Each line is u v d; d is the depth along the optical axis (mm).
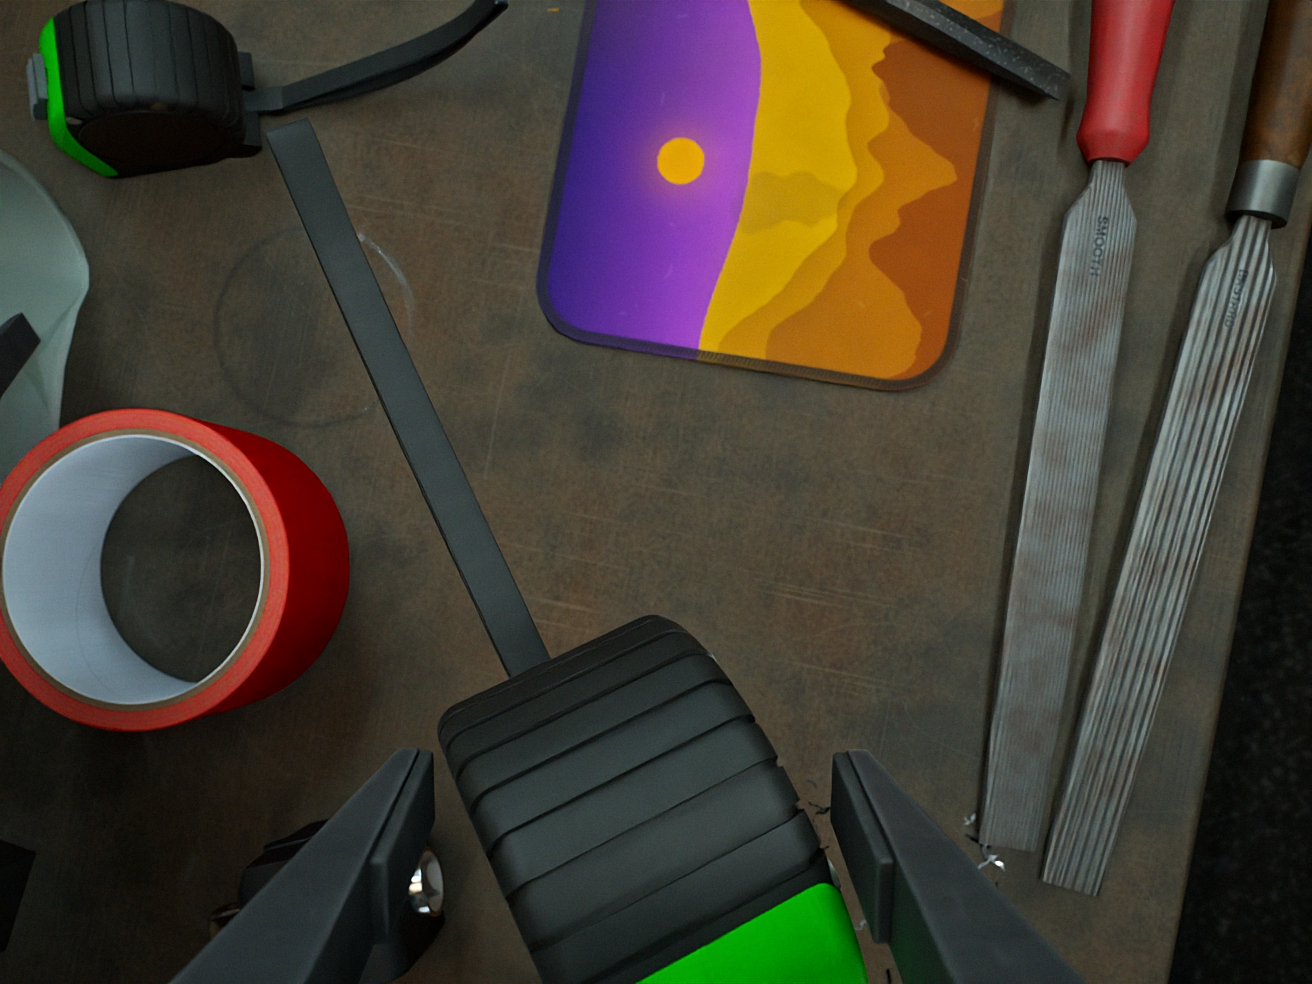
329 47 457
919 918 123
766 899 142
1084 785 420
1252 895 1244
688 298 440
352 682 447
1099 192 420
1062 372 420
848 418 437
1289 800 1245
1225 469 427
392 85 455
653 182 443
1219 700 425
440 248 451
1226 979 1243
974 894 126
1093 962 424
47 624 413
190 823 449
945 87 436
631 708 151
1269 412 427
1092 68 420
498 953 439
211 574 453
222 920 410
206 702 389
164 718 390
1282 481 1258
